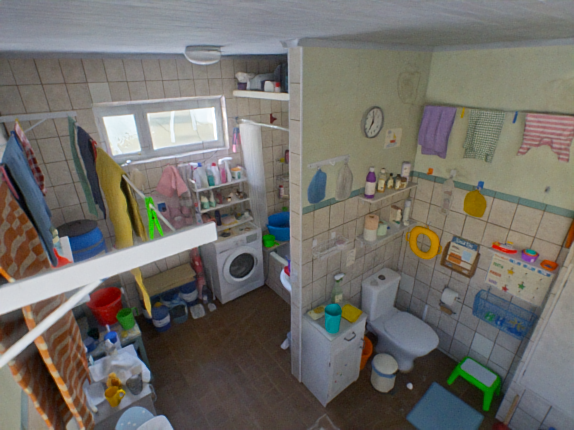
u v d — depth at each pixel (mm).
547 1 775
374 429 2408
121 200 624
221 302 3684
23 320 525
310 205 2093
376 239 2508
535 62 1907
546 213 2070
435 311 2991
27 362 458
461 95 2293
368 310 2865
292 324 2591
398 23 1128
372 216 2477
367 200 2322
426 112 2322
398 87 2256
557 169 1962
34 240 567
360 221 2524
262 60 3487
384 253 2953
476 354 2764
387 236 2551
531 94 1965
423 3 788
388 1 759
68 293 2186
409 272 3114
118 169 598
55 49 2039
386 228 2565
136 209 630
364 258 2757
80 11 817
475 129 2073
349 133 2095
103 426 1732
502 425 2331
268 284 4025
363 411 2537
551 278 2137
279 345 3162
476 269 2556
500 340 2555
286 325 3409
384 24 1150
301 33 1401
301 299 2381
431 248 2776
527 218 2167
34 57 2330
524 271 2262
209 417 2510
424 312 2960
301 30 1292
